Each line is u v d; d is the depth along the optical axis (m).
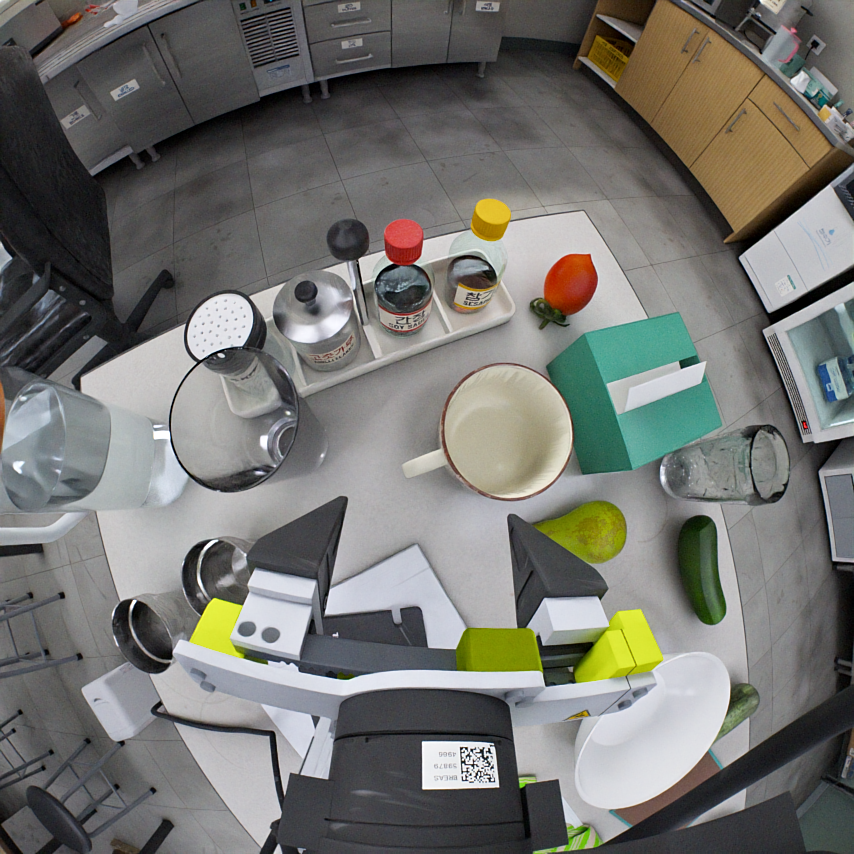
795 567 1.049
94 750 0.716
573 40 1.674
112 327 0.942
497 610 0.309
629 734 0.266
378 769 0.056
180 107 1.103
